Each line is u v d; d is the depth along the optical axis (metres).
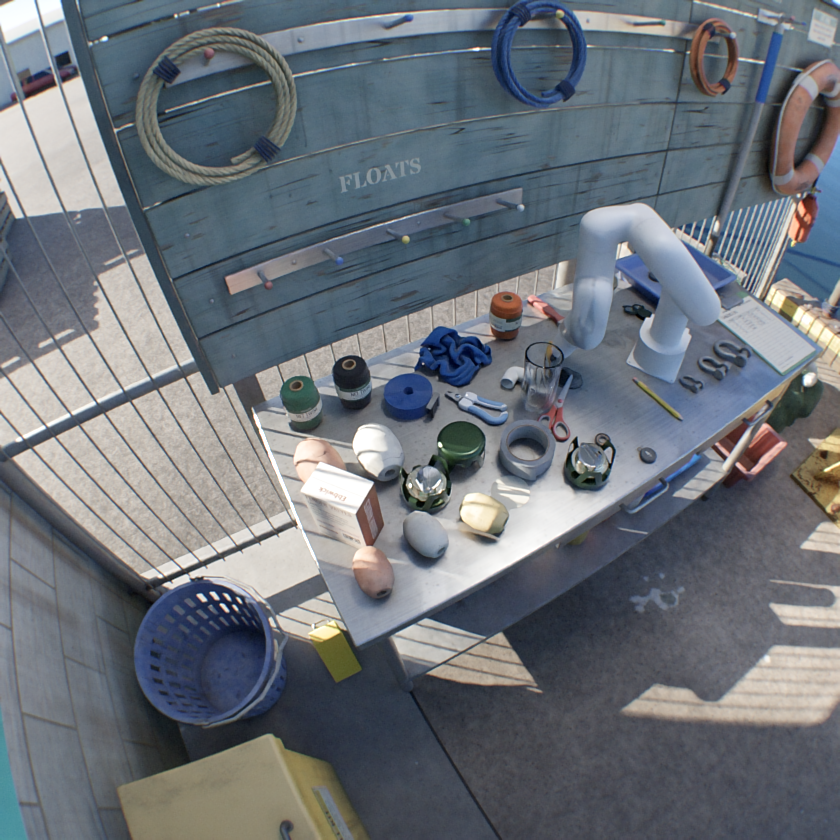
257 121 0.716
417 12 0.689
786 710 1.255
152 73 0.534
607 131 1.077
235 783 0.777
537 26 0.795
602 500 0.918
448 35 0.750
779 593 1.552
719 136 1.276
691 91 1.094
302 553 1.802
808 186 1.734
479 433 0.956
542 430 0.970
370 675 1.494
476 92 0.863
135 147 0.639
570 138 1.045
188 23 0.545
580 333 0.987
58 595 1.068
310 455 0.911
